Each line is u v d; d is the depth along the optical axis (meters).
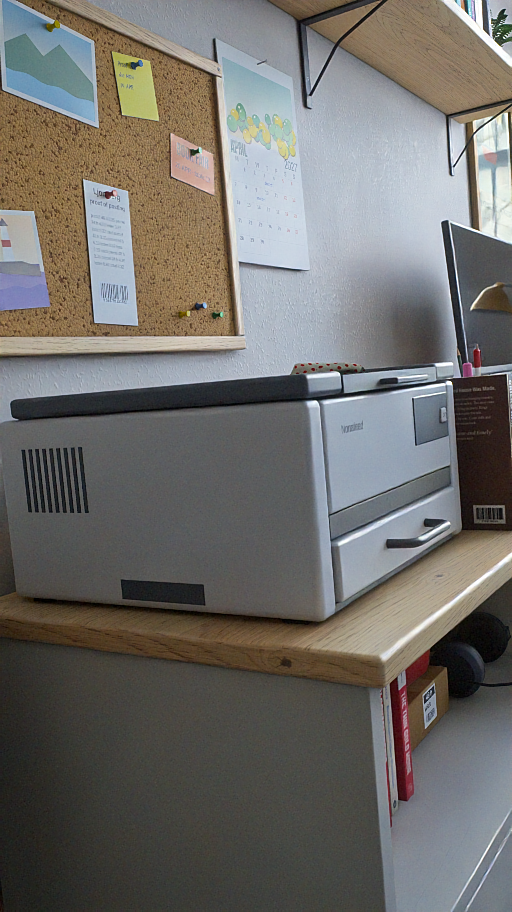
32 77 0.929
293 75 1.452
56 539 0.782
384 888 0.603
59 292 0.957
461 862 0.784
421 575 0.787
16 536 0.809
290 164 1.422
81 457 0.752
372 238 1.711
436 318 2.010
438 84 1.866
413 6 1.452
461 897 0.736
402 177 1.853
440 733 1.063
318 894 0.634
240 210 1.286
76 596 0.777
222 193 1.239
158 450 0.707
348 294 1.612
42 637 0.753
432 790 0.922
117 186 1.045
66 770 0.770
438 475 0.887
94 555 0.759
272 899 0.658
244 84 1.310
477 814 0.865
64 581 0.783
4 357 0.903
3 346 0.880
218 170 1.232
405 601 0.704
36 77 0.934
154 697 0.699
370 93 1.720
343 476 0.682
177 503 0.703
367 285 1.685
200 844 0.692
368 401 0.730
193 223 1.176
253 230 1.315
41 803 0.794
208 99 1.215
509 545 0.881
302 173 1.470
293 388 0.633
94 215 1.007
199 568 0.700
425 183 1.970
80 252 0.987
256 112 1.336
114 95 1.044
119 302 1.040
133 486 0.726
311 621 0.666
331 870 0.625
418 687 1.065
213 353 1.230
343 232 1.600
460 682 1.179
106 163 1.029
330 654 0.594
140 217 1.080
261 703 0.641
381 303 1.741
